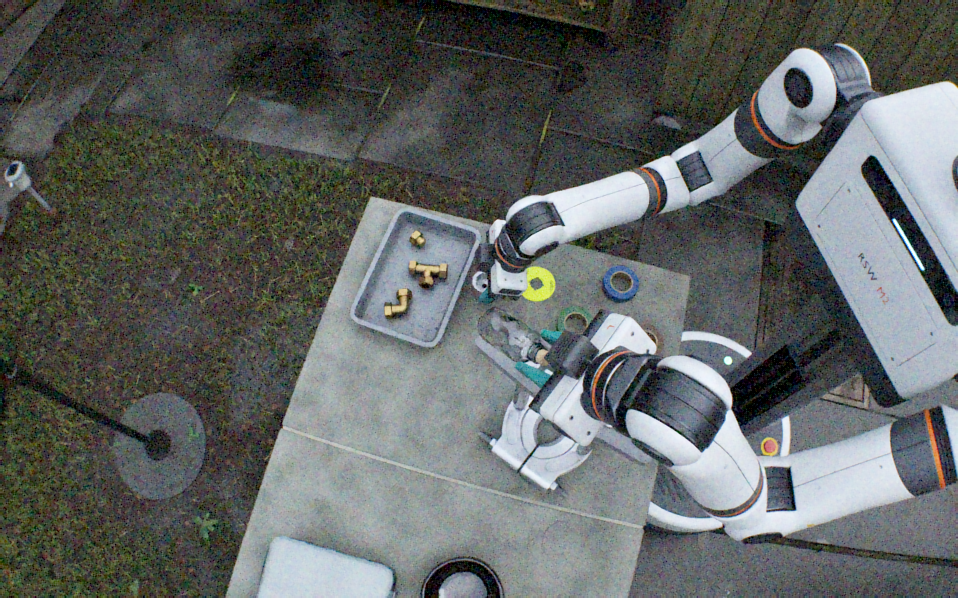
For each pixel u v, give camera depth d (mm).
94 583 1557
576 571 898
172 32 2469
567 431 524
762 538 634
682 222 2066
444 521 929
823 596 1565
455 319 1062
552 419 523
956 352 510
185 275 1978
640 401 446
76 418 1744
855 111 588
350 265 1101
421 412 998
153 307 1931
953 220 479
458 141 2192
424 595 811
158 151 2175
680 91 2062
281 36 2424
